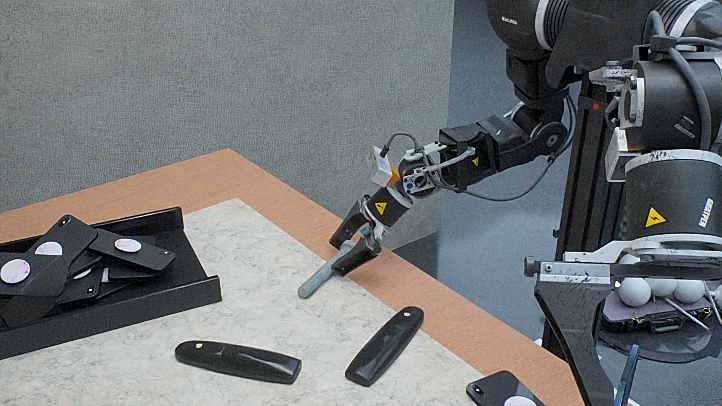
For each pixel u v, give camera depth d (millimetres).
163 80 1825
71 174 1771
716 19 768
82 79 1699
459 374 944
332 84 2165
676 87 428
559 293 418
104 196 1394
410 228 2646
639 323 2187
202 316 1054
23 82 1620
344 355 977
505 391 905
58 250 1084
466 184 1111
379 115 2332
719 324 2242
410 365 959
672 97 428
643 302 2203
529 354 984
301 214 1331
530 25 964
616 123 478
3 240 1249
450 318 1054
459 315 1061
